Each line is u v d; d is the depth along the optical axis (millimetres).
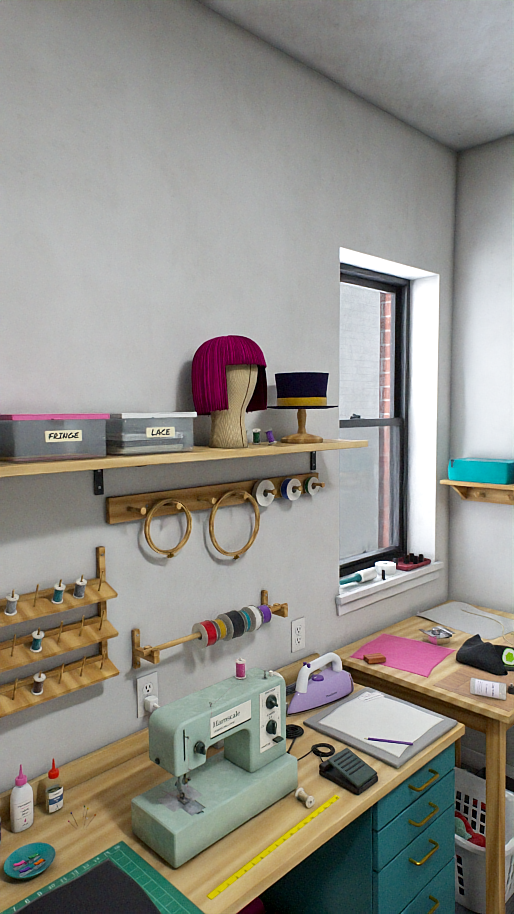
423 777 1832
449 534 3057
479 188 2845
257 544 2124
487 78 2276
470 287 2901
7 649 1504
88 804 1584
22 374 1520
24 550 1547
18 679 1556
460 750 3035
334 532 2421
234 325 1997
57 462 1342
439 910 1933
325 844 1808
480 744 3024
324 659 2110
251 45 1987
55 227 1561
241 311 2015
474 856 2146
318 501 2342
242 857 1393
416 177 2686
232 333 1993
